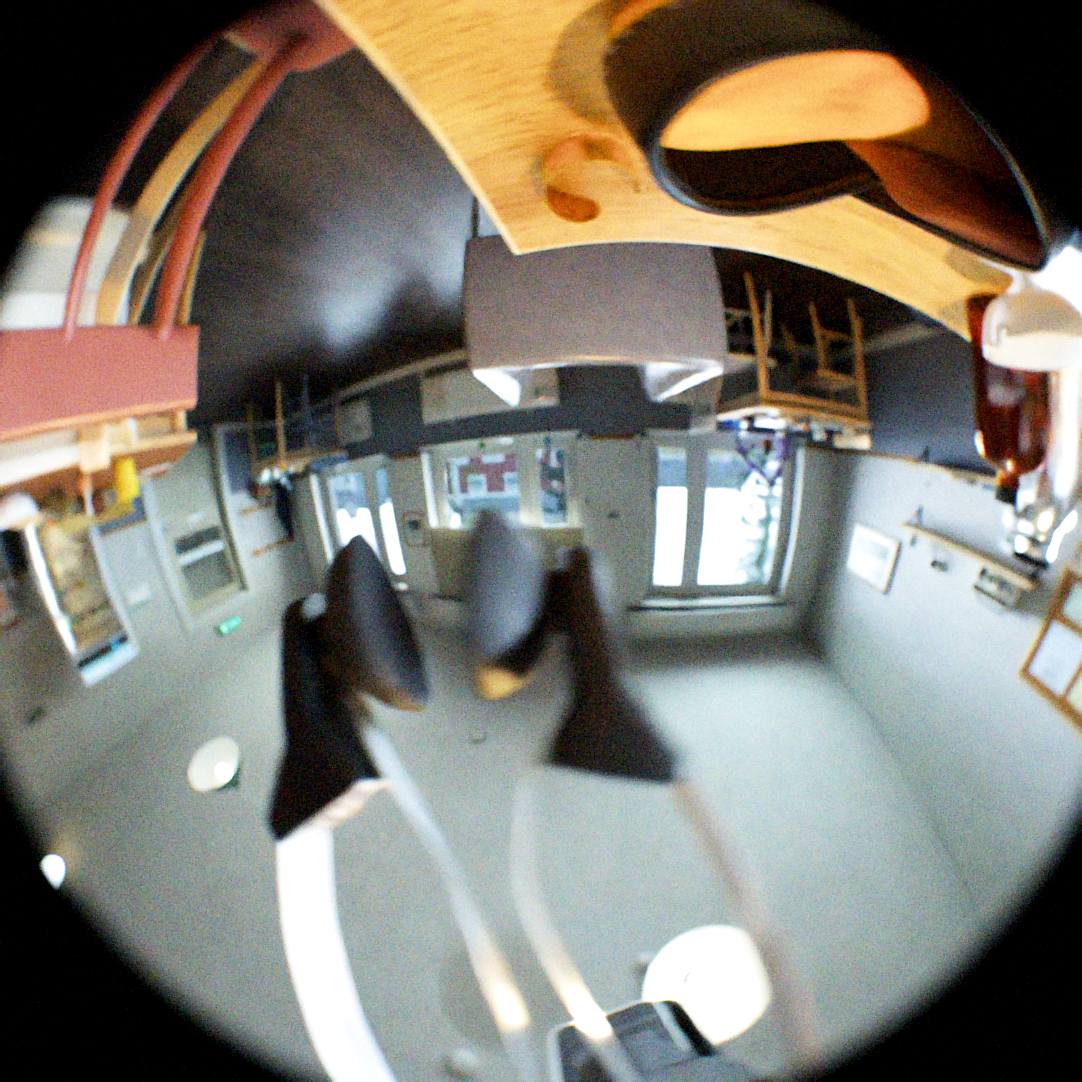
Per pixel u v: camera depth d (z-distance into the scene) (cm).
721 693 181.0
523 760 148.8
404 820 100.1
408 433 246.1
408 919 47.0
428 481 261.0
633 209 13.1
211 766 45.9
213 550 197.2
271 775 97.8
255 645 228.7
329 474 300.2
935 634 67.8
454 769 139.6
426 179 41.3
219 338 70.1
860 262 9.5
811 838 58.9
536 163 8.8
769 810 85.3
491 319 59.8
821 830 59.9
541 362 64.5
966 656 42.7
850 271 11.3
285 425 278.6
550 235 16.9
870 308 70.1
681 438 216.2
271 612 269.9
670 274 53.5
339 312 105.2
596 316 58.9
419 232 66.2
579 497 232.8
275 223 32.6
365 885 57.4
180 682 125.0
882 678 103.8
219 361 88.4
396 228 60.2
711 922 40.9
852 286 62.2
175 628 134.3
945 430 60.0
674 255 51.5
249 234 30.0
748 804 93.9
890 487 113.0
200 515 178.8
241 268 41.1
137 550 99.0
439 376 216.0
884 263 7.8
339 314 107.2
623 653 246.5
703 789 112.3
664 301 56.3
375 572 6.6
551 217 14.5
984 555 38.8
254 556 249.7
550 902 64.0
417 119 19.3
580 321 59.6
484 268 55.1
